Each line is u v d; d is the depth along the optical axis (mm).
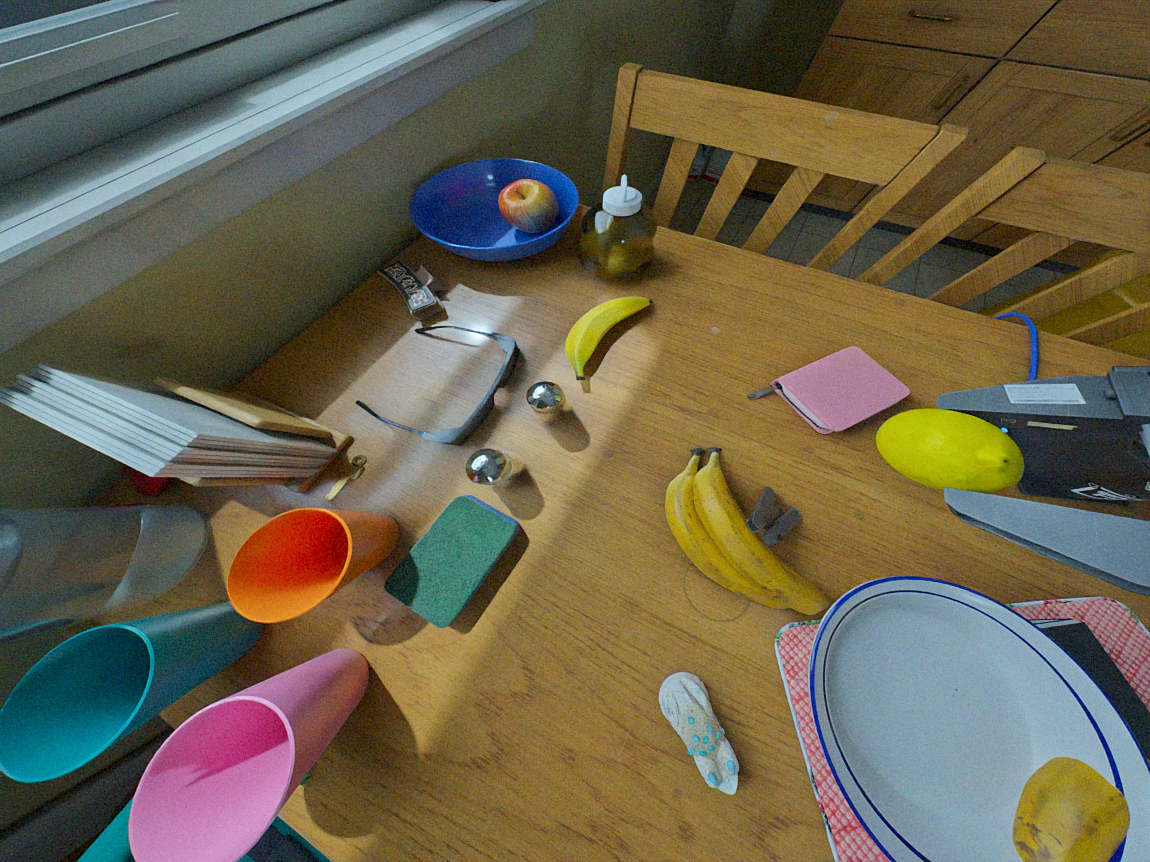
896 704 252
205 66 333
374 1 421
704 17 1178
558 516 345
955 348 442
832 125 456
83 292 289
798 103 456
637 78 510
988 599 254
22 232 248
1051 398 218
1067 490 340
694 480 331
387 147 459
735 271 511
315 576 284
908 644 269
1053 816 208
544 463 371
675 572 320
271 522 256
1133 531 168
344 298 491
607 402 407
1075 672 235
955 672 260
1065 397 215
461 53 472
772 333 455
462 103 524
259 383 422
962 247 1497
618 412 400
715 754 245
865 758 237
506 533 311
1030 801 217
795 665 286
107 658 244
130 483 363
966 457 206
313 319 494
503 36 516
